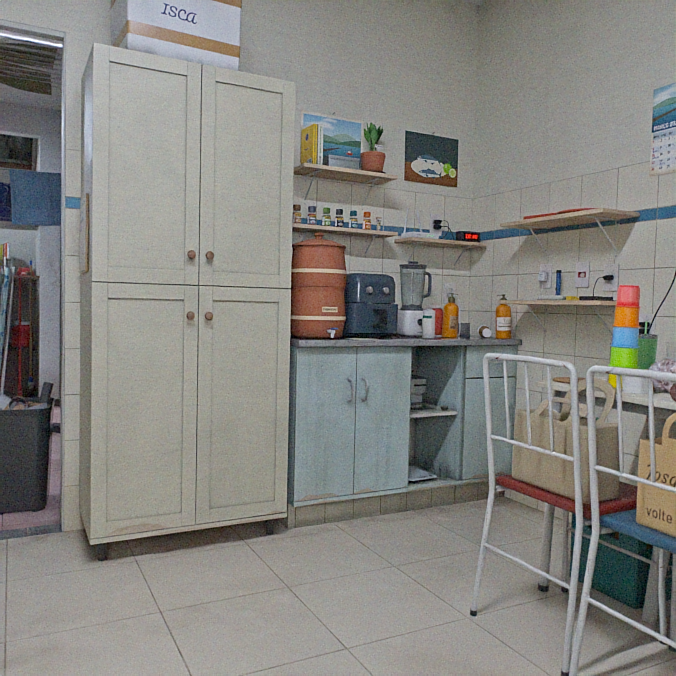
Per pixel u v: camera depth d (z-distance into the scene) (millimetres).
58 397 5983
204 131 2512
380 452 2998
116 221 2386
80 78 2708
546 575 1851
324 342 2801
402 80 3434
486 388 2057
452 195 3624
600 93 2890
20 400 3277
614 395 1974
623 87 2781
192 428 2551
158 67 2419
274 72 3101
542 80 3205
